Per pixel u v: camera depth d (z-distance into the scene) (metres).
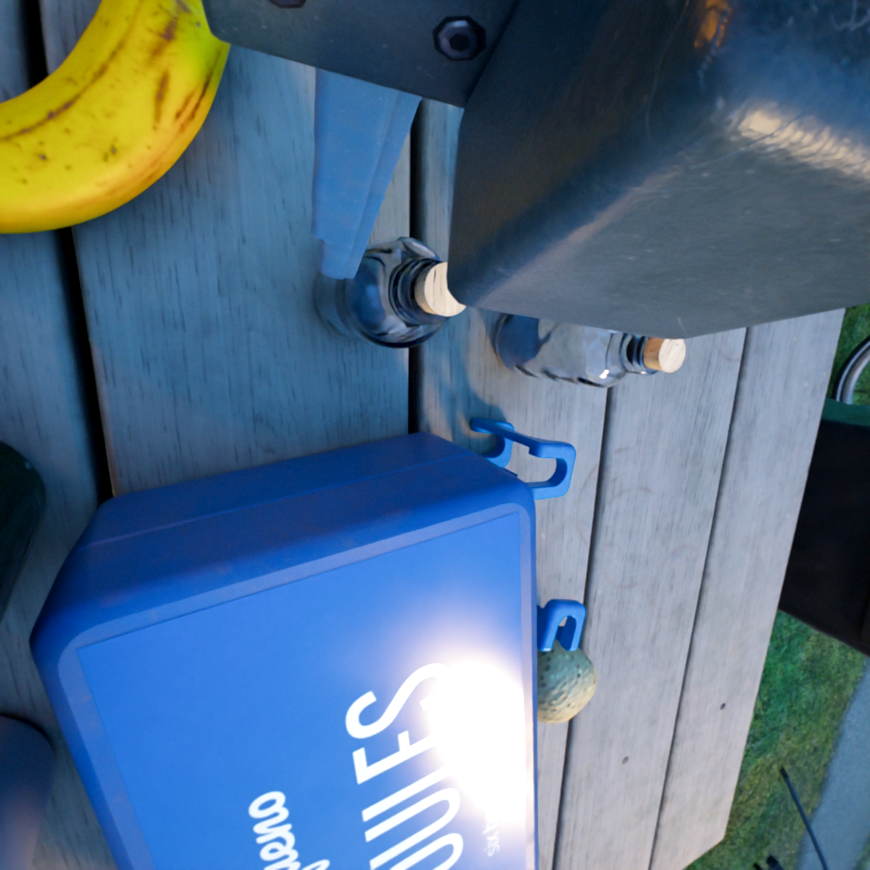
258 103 0.187
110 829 0.136
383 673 0.165
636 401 0.324
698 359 0.343
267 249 0.201
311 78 0.194
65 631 0.119
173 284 0.189
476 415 0.268
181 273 0.189
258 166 0.193
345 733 0.164
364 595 0.155
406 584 0.161
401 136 0.072
